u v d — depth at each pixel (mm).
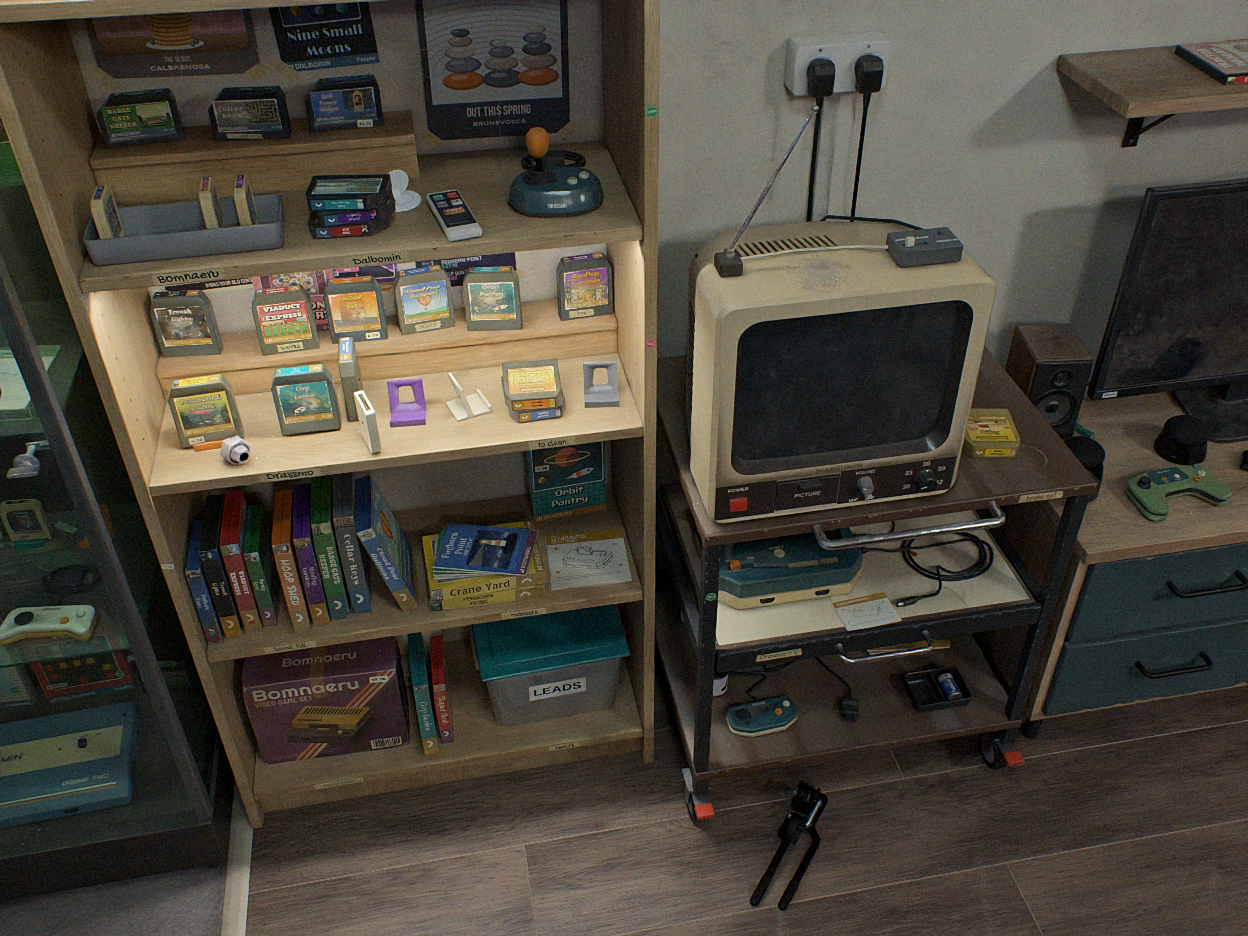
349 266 1412
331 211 1411
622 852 1969
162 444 1620
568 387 1725
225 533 1696
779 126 1750
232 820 2023
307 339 1691
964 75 1758
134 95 1464
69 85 1426
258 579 1735
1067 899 1897
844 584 1826
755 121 1737
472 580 1801
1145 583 1856
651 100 1352
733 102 1713
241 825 2013
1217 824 2008
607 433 1642
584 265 1714
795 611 1815
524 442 1623
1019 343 1975
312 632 1787
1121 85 1662
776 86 1710
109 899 1908
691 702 2025
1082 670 1966
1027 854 1962
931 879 1926
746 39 1659
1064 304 2063
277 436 1633
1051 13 1725
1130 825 2006
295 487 1778
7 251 1607
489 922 1870
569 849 1974
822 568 1808
